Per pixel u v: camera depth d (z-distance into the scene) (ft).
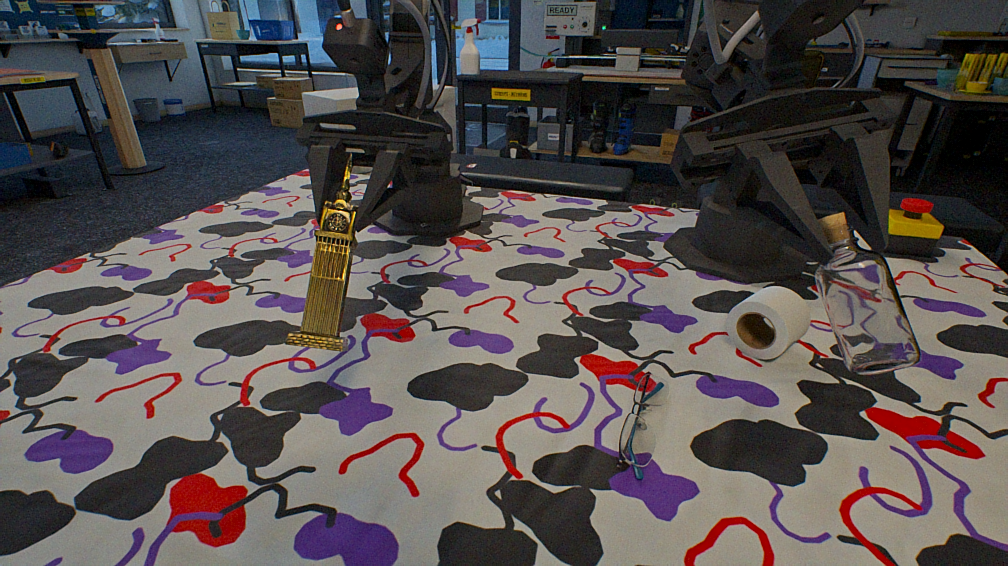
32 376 1.774
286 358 1.876
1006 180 13.406
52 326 2.060
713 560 1.186
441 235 2.931
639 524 1.269
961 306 2.248
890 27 14.951
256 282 2.411
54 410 1.622
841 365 1.858
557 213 3.290
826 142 1.193
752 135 1.171
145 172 13.488
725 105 1.350
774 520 1.281
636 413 1.626
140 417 1.596
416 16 1.542
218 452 1.470
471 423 1.581
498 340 1.989
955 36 13.584
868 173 1.091
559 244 2.838
